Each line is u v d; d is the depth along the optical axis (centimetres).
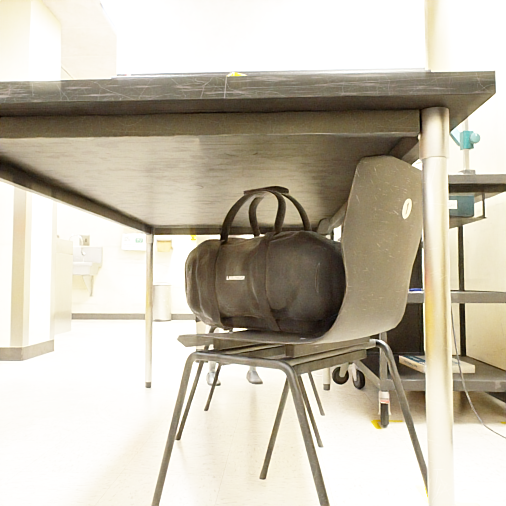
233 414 223.9
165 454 113.7
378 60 330.1
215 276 122.8
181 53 337.8
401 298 116.2
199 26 338.2
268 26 335.5
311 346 106.0
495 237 257.1
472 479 150.5
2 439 188.3
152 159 125.8
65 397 256.4
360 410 231.0
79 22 439.5
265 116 89.5
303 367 103.8
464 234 299.1
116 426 205.2
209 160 126.8
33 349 389.5
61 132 91.4
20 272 376.3
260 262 112.9
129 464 162.7
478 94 81.9
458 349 309.4
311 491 141.8
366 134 89.0
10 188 380.6
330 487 144.6
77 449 177.1
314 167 134.5
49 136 91.5
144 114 90.8
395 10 331.4
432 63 358.8
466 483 147.6
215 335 111.9
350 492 141.2
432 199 86.5
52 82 85.5
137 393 265.7
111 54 501.5
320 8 334.3
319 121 88.9
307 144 111.9
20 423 209.5
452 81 81.8
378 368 237.5
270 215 232.2
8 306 375.5
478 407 236.7
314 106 87.6
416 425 207.0
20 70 385.5
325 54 332.3
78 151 118.1
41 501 135.3
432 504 84.4
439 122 86.6
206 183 156.5
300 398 93.8
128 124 90.8
